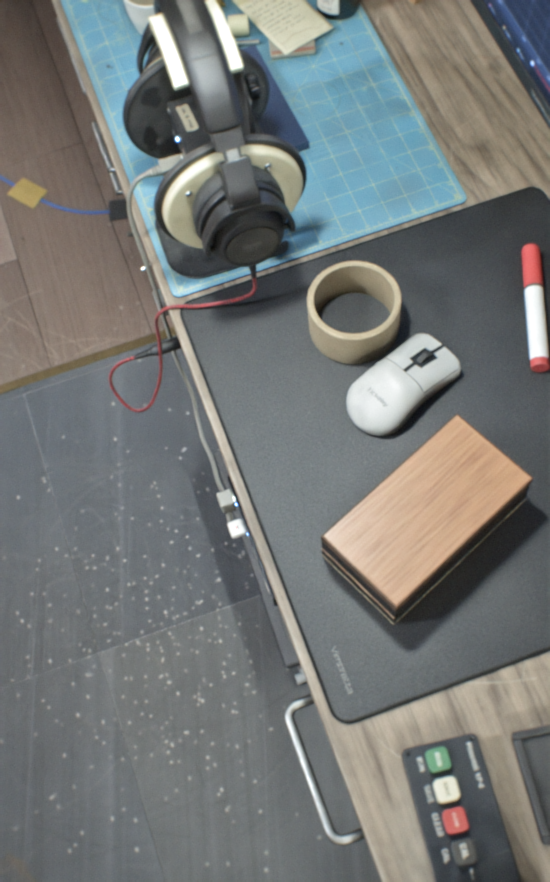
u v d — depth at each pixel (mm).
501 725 865
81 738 1616
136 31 1210
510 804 839
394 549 872
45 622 1697
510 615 899
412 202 1084
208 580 1707
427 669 885
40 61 2202
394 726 871
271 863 1523
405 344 989
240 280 1063
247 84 915
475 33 1177
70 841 1555
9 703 1646
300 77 1164
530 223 1063
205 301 1052
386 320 972
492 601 905
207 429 1820
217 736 1603
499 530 931
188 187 916
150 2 1213
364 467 965
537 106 972
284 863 1522
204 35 829
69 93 2160
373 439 976
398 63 1167
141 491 1780
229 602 1689
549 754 842
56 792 1585
